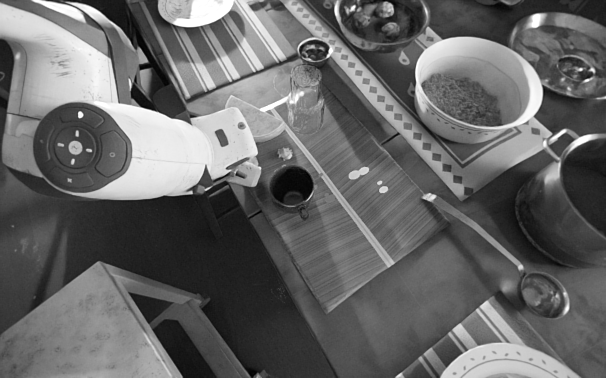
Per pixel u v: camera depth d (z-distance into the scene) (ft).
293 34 2.621
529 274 1.662
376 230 1.860
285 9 2.764
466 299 1.688
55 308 1.882
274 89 2.360
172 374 1.740
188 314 3.317
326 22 2.673
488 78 2.240
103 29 0.942
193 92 2.353
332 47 2.540
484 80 2.265
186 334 3.199
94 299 1.901
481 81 2.280
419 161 2.067
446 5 2.753
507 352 1.507
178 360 2.841
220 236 4.385
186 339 3.092
